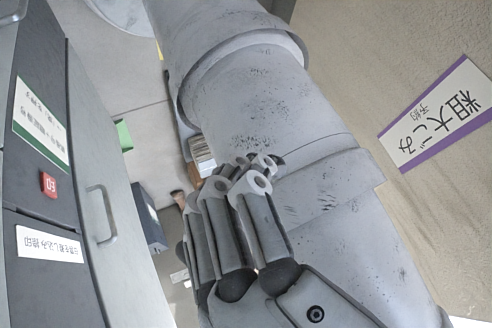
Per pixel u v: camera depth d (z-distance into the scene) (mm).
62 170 305
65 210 277
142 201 1388
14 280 150
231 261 58
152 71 770
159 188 1675
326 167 152
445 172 389
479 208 342
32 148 239
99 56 624
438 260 449
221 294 55
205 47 190
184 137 1120
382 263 141
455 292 423
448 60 318
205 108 212
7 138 196
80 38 547
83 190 350
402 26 368
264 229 54
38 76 297
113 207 486
